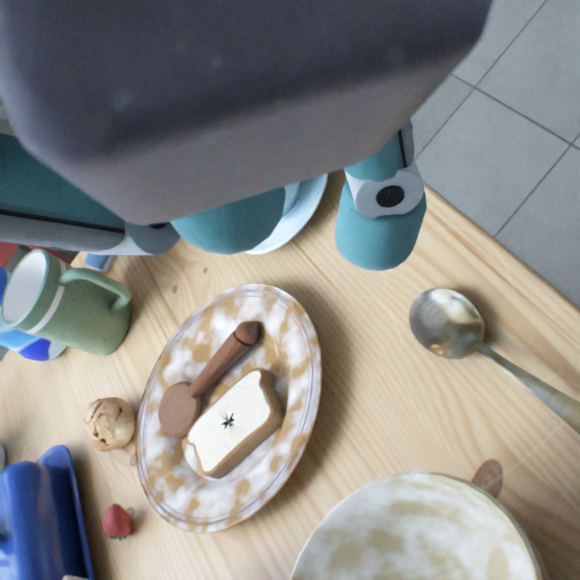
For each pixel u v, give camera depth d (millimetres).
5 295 689
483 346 434
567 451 386
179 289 682
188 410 585
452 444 435
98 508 633
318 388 501
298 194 605
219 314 604
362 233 155
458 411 442
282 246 611
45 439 735
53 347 754
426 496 384
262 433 523
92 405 641
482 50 1618
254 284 587
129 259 761
